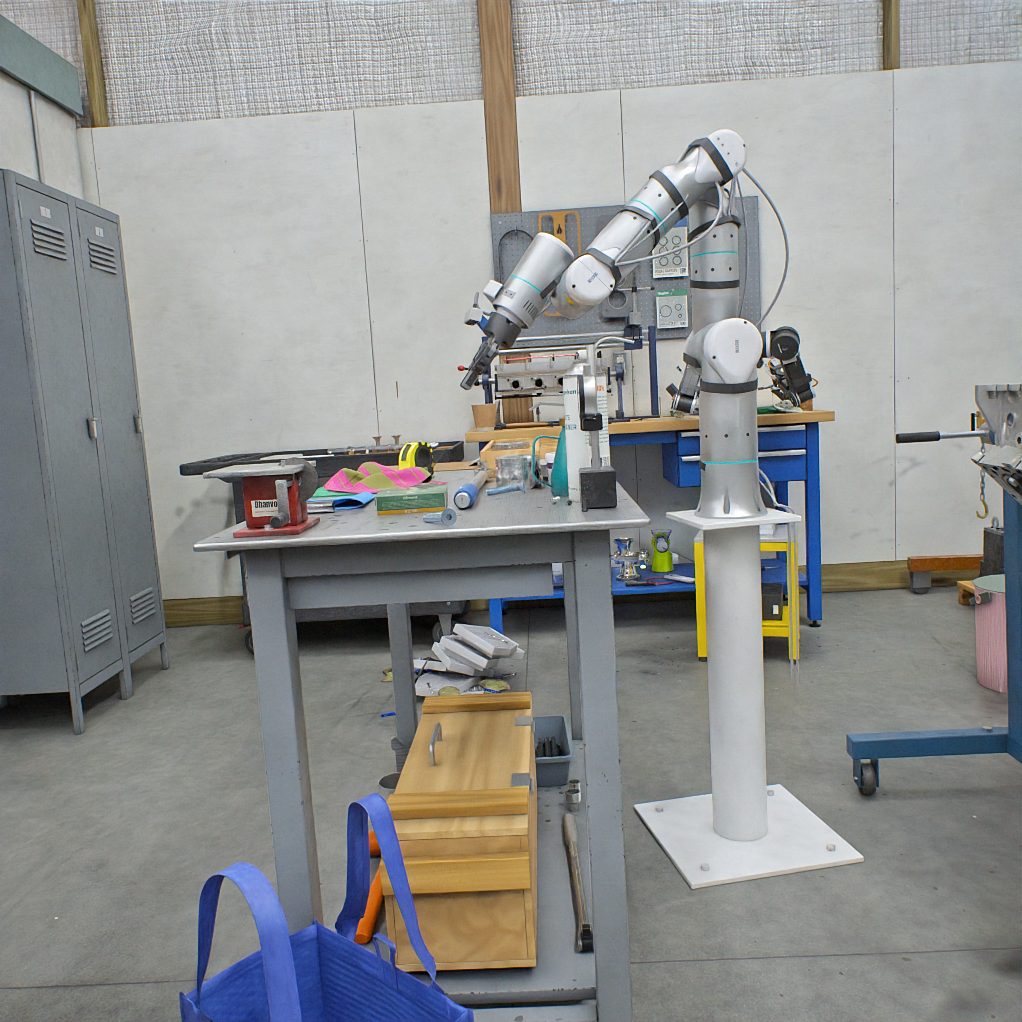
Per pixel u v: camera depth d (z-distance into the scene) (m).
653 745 2.728
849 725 2.791
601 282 1.890
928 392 4.352
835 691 3.097
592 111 4.226
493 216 4.281
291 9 4.312
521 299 1.986
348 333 4.387
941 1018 1.515
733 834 2.111
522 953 1.418
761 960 1.693
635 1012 1.573
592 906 1.325
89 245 3.373
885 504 4.427
